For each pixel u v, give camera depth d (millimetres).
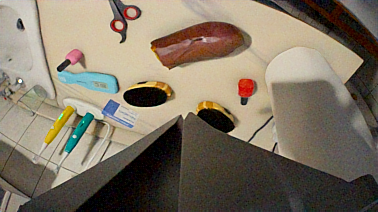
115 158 51
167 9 265
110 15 281
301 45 270
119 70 381
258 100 387
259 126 454
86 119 471
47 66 395
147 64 359
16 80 433
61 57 371
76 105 489
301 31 251
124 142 533
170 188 60
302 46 271
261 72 331
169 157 66
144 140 64
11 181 320
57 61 383
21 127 459
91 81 400
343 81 301
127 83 408
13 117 470
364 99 583
